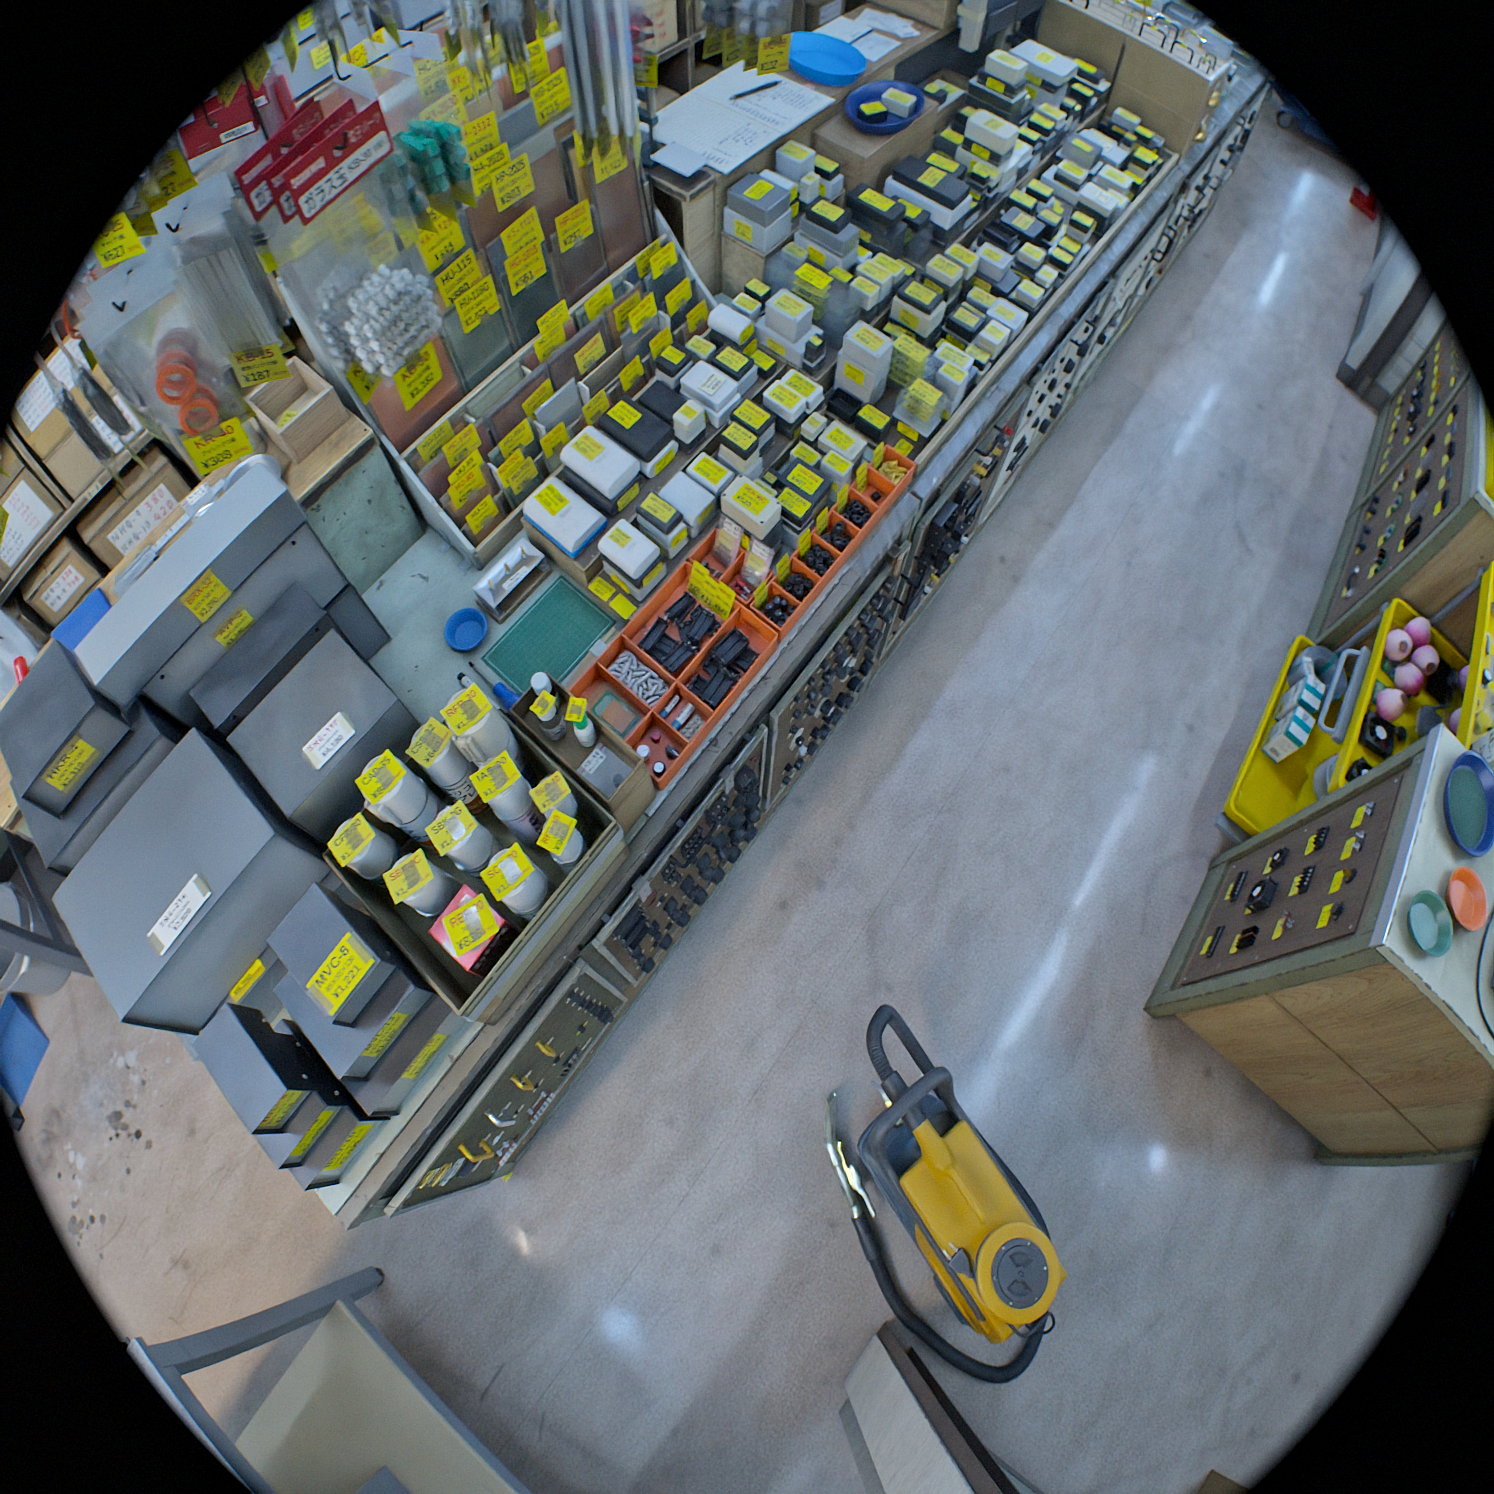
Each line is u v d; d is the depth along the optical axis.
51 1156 1.507
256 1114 0.728
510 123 1.001
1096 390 2.438
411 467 1.143
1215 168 2.150
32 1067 1.579
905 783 1.911
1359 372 2.460
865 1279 1.510
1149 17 1.562
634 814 1.047
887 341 1.259
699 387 1.235
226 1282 1.453
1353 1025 1.187
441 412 1.162
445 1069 0.949
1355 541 2.097
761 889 1.806
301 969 0.780
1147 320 2.590
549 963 1.004
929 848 1.851
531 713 1.024
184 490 1.437
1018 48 1.584
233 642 0.915
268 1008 0.950
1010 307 1.400
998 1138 1.614
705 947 1.754
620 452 1.170
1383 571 1.758
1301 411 2.462
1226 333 2.593
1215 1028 1.551
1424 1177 1.552
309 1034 0.807
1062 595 2.128
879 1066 1.328
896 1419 1.120
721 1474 1.369
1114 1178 1.582
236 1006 0.782
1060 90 1.610
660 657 1.165
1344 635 1.879
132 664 0.796
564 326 1.235
